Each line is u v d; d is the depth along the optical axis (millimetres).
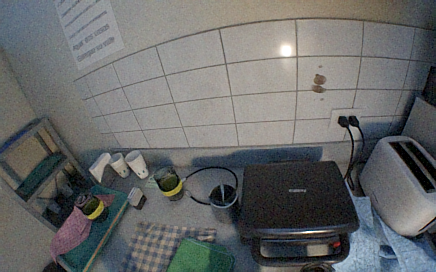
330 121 441
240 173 610
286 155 553
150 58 459
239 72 433
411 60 249
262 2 314
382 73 309
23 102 754
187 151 649
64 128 831
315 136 492
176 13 371
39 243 726
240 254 366
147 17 387
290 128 499
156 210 541
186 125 586
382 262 207
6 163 621
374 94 351
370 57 301
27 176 763
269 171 438
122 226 498
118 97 577
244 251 370
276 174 423
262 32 355
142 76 502
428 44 198
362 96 368
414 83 276
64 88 623
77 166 906
